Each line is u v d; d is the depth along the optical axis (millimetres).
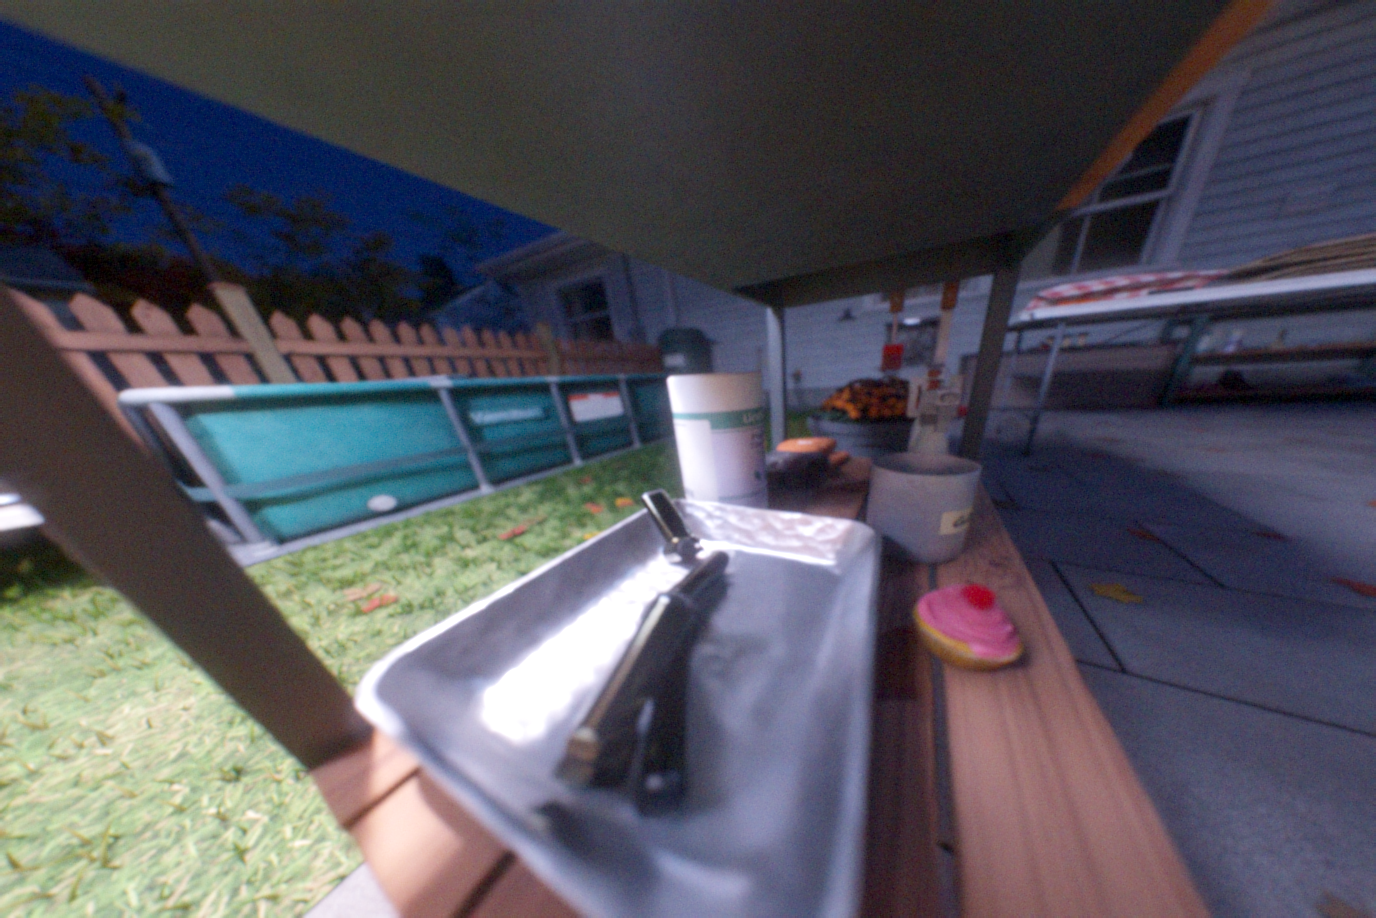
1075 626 517
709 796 164
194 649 162
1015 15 147
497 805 126
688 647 224
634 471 1549
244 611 173
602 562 337
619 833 150
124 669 560
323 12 129
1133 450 1428
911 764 184
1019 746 189
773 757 179
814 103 188
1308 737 353
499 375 2920
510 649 251
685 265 437
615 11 135
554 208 279
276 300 22345
